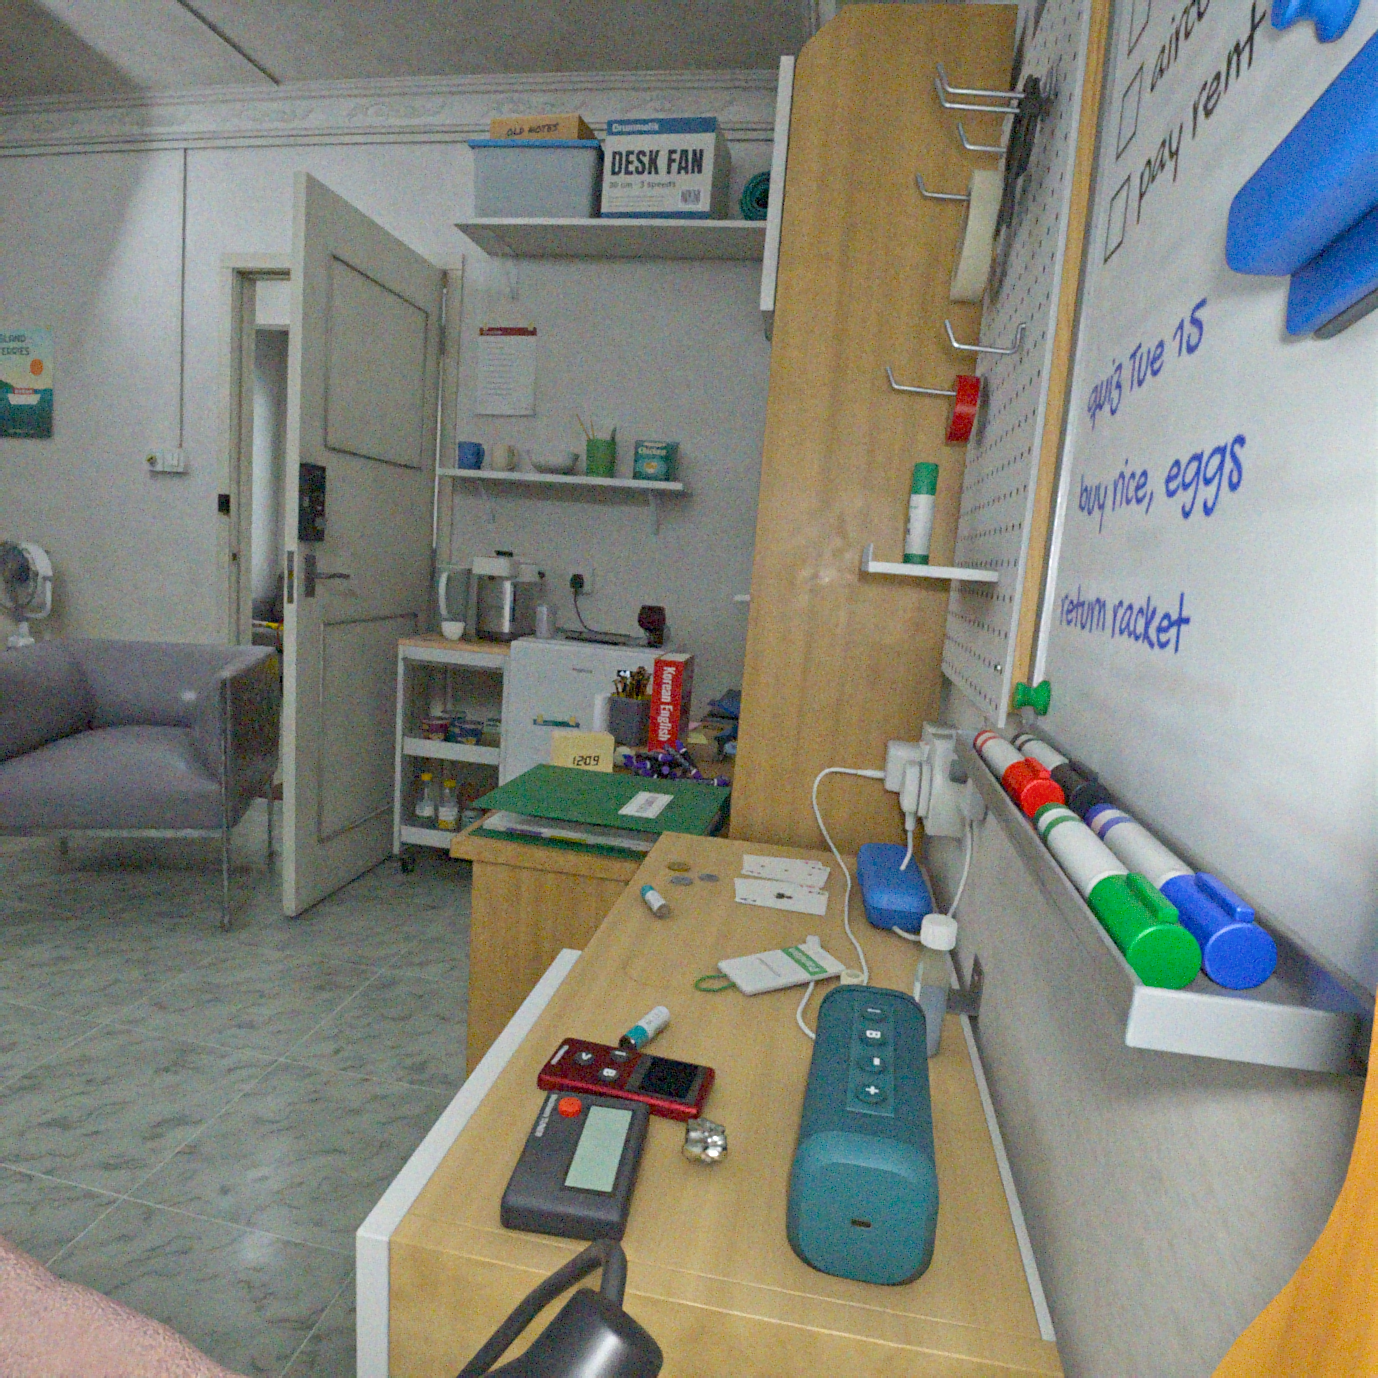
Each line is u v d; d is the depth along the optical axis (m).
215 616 3.412
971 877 0.774
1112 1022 0.390
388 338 2.743
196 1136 1.615
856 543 1.024
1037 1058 0.503
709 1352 0.394
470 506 3.170
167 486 3.371
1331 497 0.239
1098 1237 0.374
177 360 3.277
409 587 3.061
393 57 2.753
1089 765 0.438
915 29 0.936
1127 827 0.319
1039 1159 0.475
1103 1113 0.388
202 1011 2.038
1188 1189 0.297
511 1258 0.410
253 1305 1.265
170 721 2.779
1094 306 0.511
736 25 2.460
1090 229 0.522
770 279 1.003
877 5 0.939
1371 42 0.169
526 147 2.691
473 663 2.800
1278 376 0.276
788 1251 0.427
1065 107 0.577
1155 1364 0.303
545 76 2.800
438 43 2.657
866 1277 0.404
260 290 4.679
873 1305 0.398
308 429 2.388
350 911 2.657
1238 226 0.228
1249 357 0.298
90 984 2.107
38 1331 0.356
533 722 2.721
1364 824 0.209
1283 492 0.266
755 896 0.886
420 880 2.944
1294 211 0.203
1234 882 0.273
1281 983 0.232
